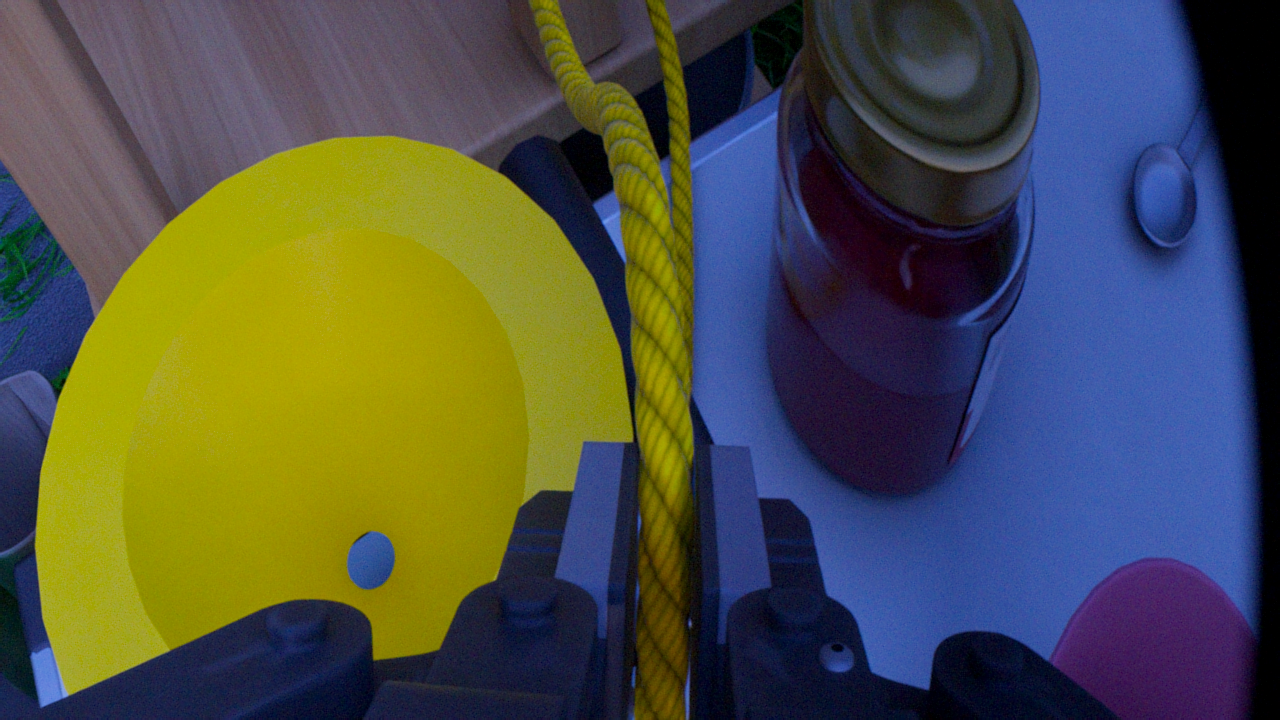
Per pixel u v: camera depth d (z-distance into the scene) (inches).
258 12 16.24
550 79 13.37
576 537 3.77
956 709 2.26
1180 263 7.09
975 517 8.29
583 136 29.17
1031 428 8.09
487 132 13.60
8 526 30.04
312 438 7.58
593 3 12.35
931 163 5.81
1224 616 3.75
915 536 8.65
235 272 7.30
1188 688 4.34
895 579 8.67
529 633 3.18
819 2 6.60
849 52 6.41
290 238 7.18
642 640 4.43
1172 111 7.37
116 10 17.77
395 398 7.23
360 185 7.05
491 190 6.55
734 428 10.07
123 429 7.32
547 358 6.03
